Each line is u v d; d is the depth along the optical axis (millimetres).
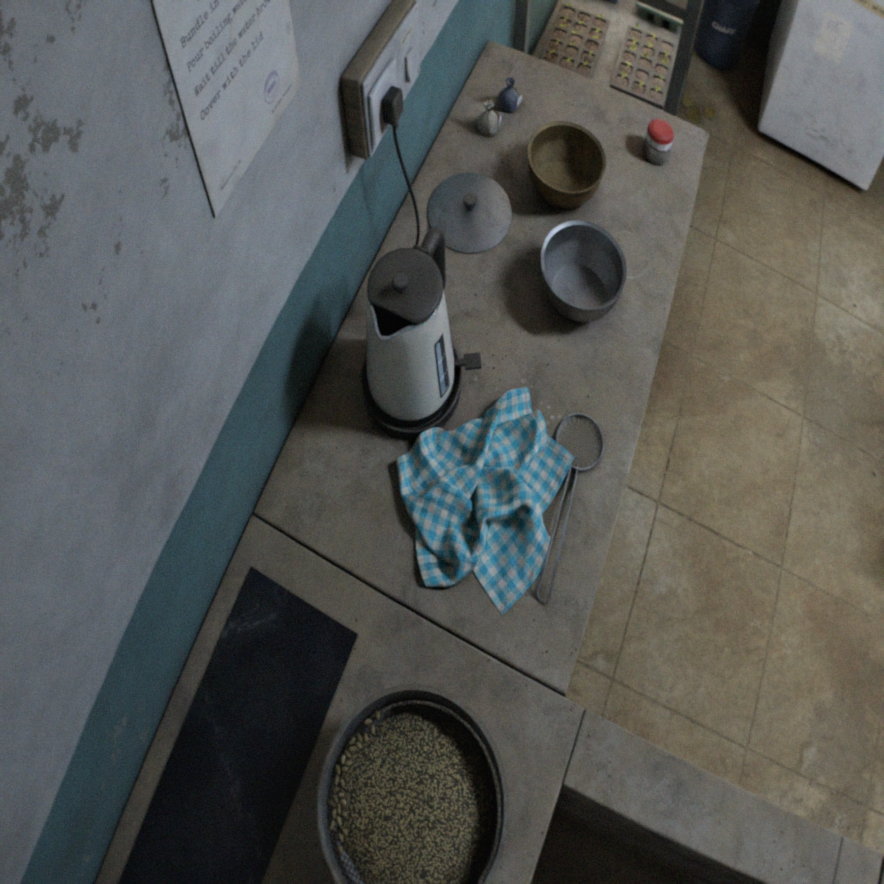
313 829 950
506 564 1098
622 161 1429
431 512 1108
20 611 641
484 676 1034
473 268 1319
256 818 952
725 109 2735
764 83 2716
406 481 1147
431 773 918
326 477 1160
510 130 1463
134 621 872
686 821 942
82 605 750
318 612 1071
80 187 573
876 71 2154
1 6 421
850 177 2522
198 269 802
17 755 680
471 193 1348
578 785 969
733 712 1817
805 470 2093
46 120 507
